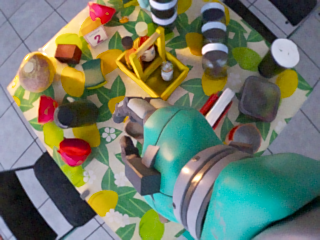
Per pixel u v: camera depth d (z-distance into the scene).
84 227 1.311
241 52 0.623
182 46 0.641
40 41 1.550
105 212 0.589
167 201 0.125
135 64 0.479
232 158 0.102
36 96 0.663
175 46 0.643
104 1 0.693
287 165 0.077
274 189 0.060
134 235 0.572
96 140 0.622
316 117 1.277
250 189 0.066
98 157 0.615
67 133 0.634
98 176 0.606
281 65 0.477
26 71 0.569
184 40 0.644
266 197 0.060
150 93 0.591
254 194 0.064
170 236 0.564
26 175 1.399
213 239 0.076
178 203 0.108
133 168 0.136
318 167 0.078
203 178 0.100
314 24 1.374
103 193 0.598
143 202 0.585
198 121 0.135
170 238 0.563
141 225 0.575
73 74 0.660
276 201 0.057
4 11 1.655
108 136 0.621
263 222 0.057
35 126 0.647
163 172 0.128
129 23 0.670
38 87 0.598
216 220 0.076
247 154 0.106
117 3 0.687
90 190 0.602
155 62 0.588
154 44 0.591
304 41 1.362
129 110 0.197
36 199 1.367
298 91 0.589
